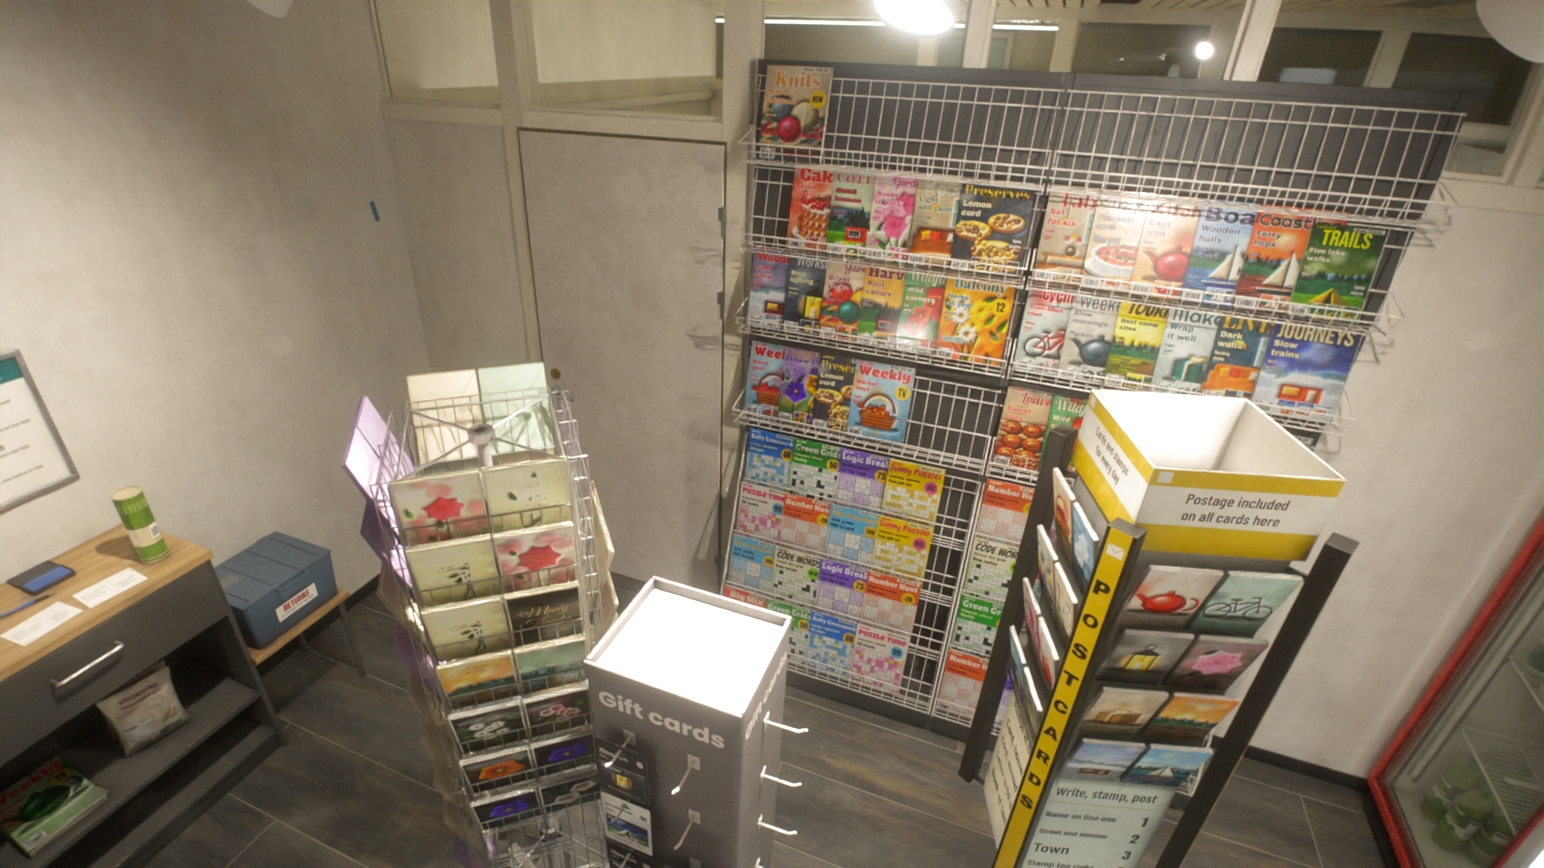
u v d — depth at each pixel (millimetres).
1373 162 1805
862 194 2287
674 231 2653
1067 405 2344
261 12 2418
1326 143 1824
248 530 2766
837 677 2915
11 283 1949
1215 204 1880
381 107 2925
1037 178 2112
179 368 2410
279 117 2551
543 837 1873
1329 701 2519
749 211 2540
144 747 2292
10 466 2025
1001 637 1543
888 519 2722
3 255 1920
